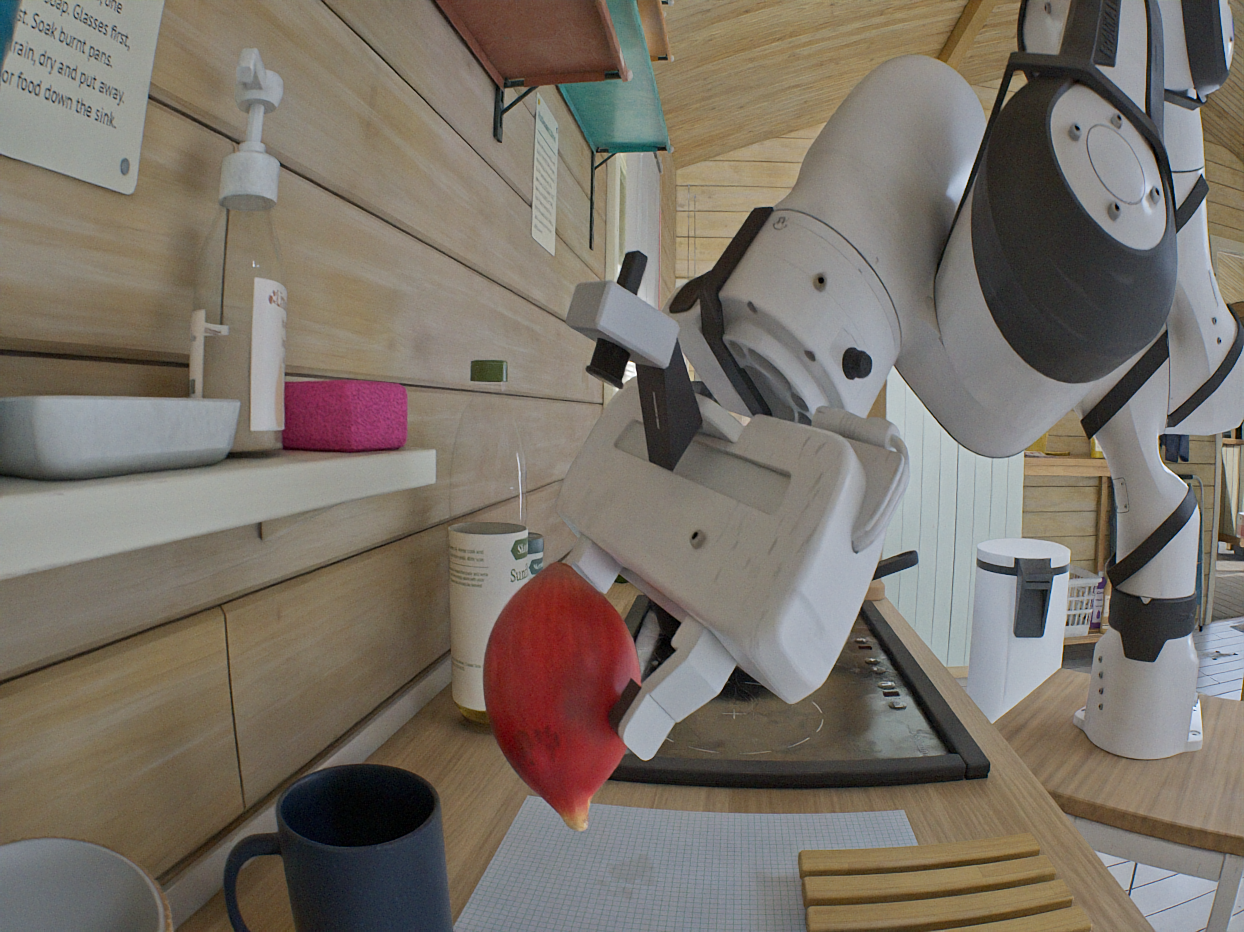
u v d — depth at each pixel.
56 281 0.243
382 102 0.585
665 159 3.321
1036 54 0.260
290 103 0.442
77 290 0.259
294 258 0.467
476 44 0.785
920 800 0.508
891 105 0.333
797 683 0.241
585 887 0.417
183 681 0.343
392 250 0.628
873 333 0.313
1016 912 0.326
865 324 0.311
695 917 0.388
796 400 0.326
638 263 0.305
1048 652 1.976
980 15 2.597
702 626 0.268
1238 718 0.610
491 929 0.367
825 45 2.869
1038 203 0.232
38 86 0.210
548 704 0.274
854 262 0.311
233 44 0.366
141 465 0.213
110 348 0.287
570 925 0.378
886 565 0.986
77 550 0.162
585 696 0.277
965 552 3.250
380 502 0.617
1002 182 0.246
